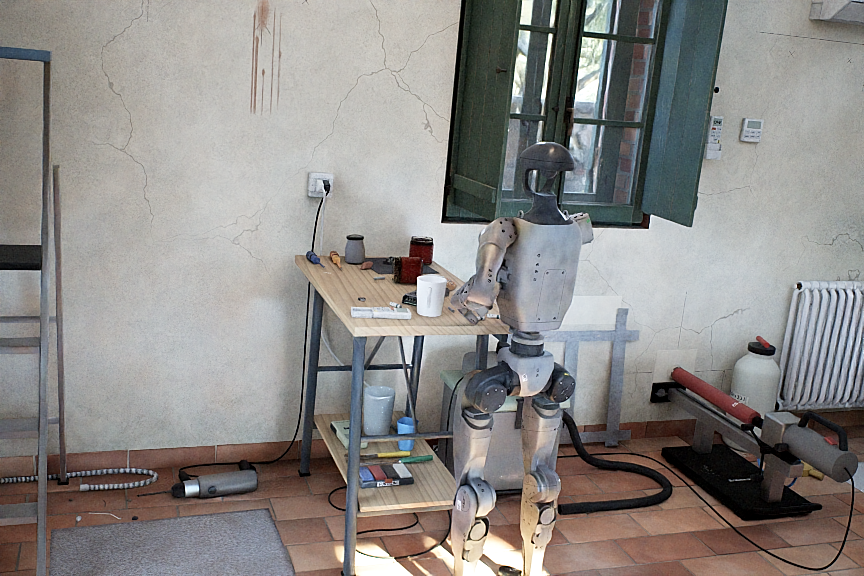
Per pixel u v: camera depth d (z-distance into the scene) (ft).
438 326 7.980
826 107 12.350
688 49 10.770
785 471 10.394
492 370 7.740
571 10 10.803
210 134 9.796
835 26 12.068
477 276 6.886
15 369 9.750
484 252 7.046
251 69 9.763
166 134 9.649
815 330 13.037
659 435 12.806
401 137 10.499
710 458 11.825
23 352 8.028
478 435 7.797
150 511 9.541
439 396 11.524
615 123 11.452
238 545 9.026
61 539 8.855
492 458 10.125
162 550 8.818
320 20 9.869
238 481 9.980
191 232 9.993
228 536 9.176
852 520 10.794
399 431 9.748
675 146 11.006
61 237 9.566
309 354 10.212
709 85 10.356
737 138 12.006
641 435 12.700
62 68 9.165
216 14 9.509
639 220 11.890
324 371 10.922
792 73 12.032
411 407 8.808
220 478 9.920
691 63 10.706
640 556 9.522
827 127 12.439
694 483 11.412
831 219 12.867
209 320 10.307
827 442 9.873
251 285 10.363
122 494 9.849
